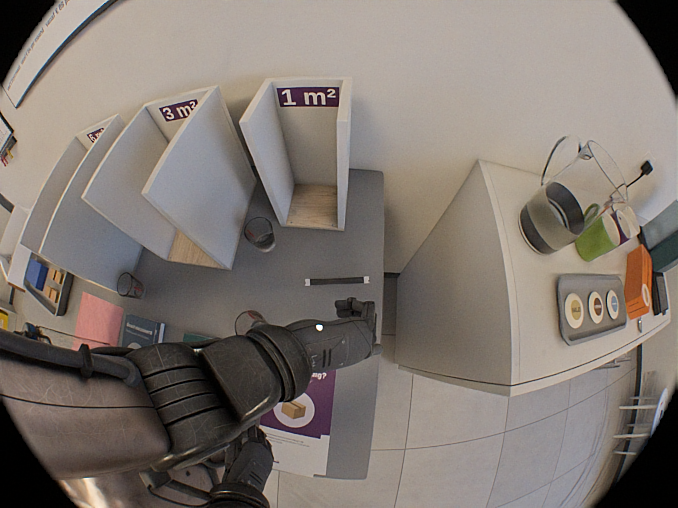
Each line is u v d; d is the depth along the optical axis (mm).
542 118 301
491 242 387
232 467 168
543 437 734
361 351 205
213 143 316
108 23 149
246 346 144
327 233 456
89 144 346
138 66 260
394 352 1059
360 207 480
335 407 326
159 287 409
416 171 512
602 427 596
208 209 331
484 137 386
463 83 296
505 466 701
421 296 784
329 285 414
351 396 333
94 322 363
